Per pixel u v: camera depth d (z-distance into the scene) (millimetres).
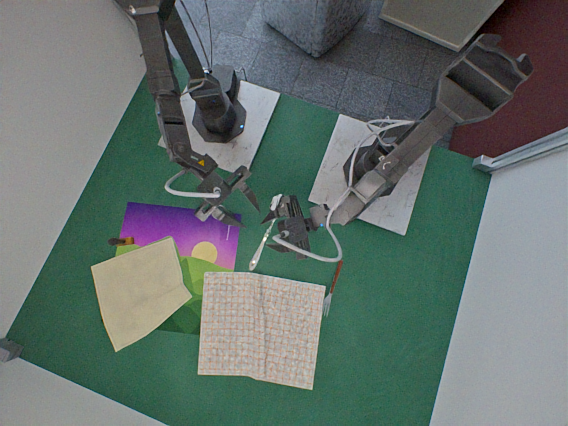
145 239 725
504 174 700
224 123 723
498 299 577
